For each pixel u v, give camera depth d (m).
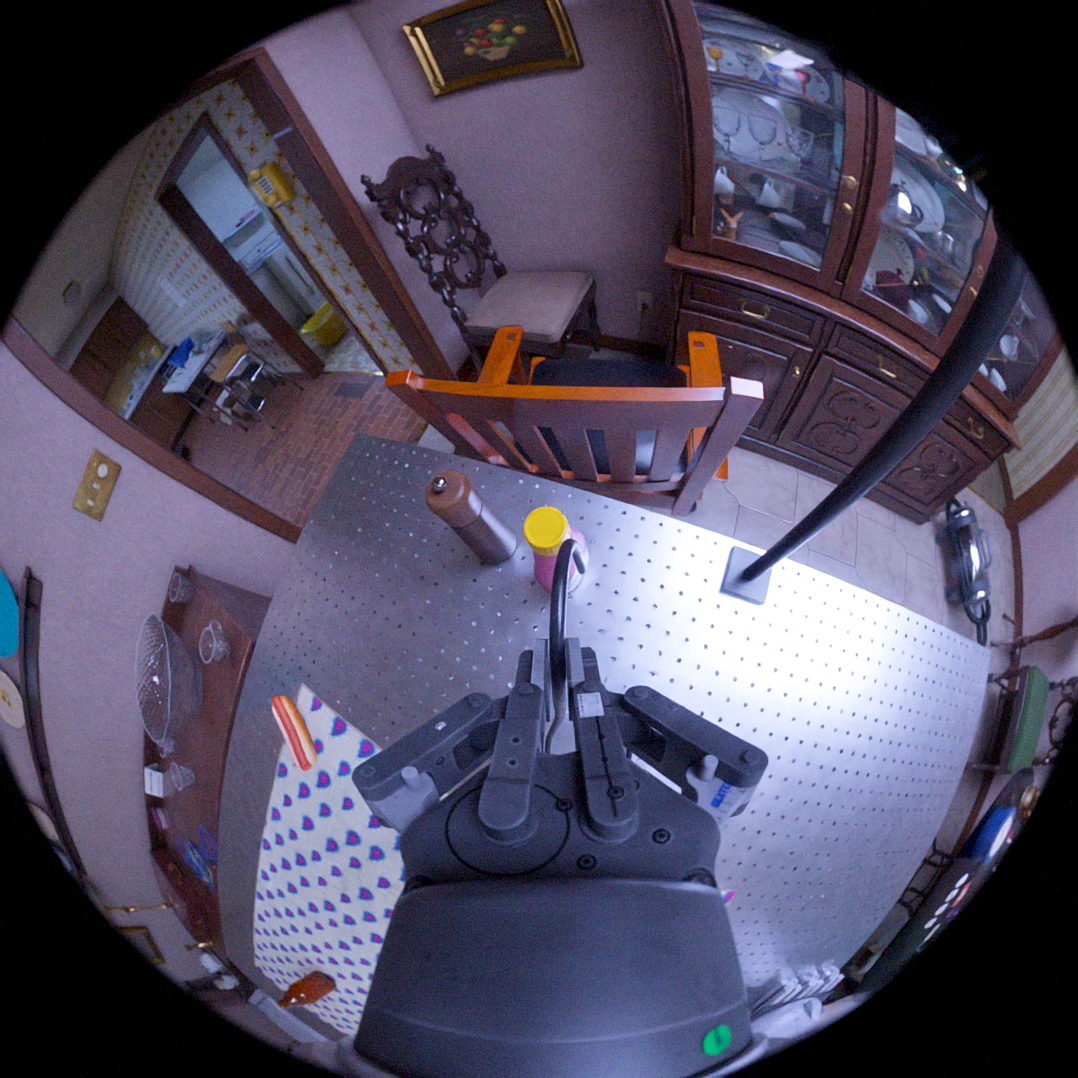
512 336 0.911
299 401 2.200
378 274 1.058
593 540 0.457
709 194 0.537
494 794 0.075
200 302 1.465
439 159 0.796
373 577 0.506
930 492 0.828
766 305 0.732
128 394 2.152
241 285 1.338
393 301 1.200
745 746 0.084
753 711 0.339
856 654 0.323
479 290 1.600
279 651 0.502
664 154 0.627
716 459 0.570
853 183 0.247
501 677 0.420
